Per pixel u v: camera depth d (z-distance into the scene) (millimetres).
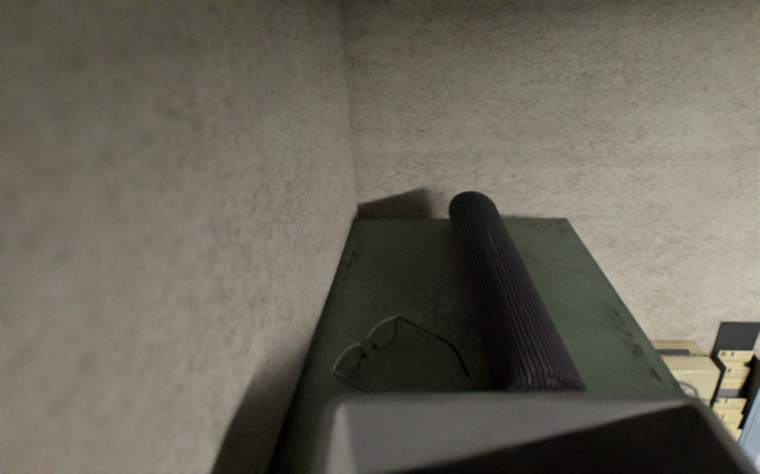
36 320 202
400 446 403
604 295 758
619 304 734
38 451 203
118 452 255
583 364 614
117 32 256
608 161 1060
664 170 1062
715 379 1149
